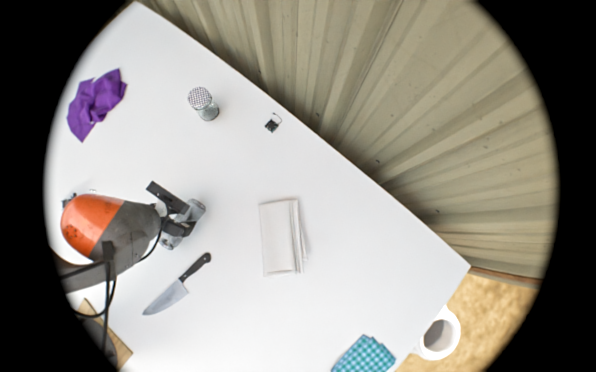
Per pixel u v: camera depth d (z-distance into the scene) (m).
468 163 0.527
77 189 0.733
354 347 0.692
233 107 0.802
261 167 0.773
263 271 0.722
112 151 0.760
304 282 0.722
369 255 0.744
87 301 0.670
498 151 0.432
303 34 0.561
